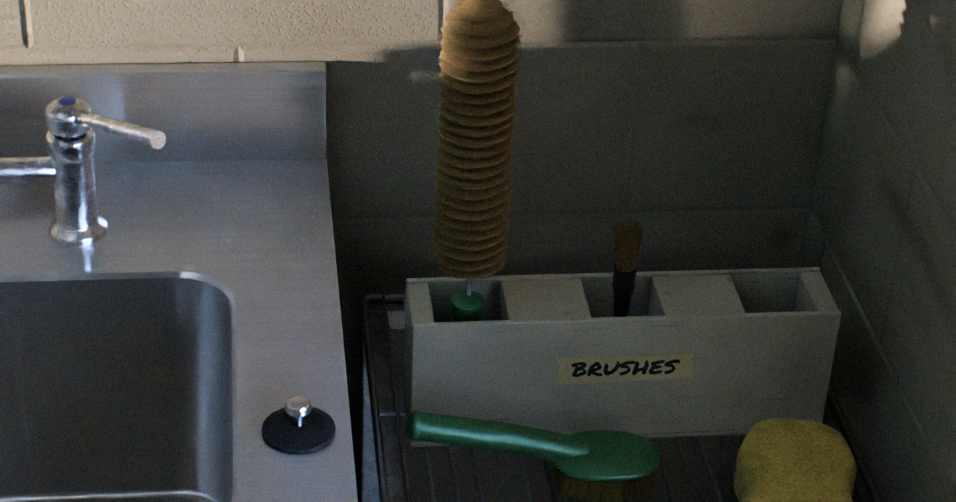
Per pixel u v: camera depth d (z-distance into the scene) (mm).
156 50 1859
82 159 1721
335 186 1965
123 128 1631
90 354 1763
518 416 1771
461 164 1631
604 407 1778
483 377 1742
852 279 1911
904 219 1755
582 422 1784
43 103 1850
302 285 1721
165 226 1796
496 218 1673
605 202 2014
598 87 1938
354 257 2015
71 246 1759
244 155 1907
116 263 1738
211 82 1859
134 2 1828
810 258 2053
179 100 1865
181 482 1847
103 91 1850
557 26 1895
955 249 1626
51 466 1821
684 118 1969
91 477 1833
